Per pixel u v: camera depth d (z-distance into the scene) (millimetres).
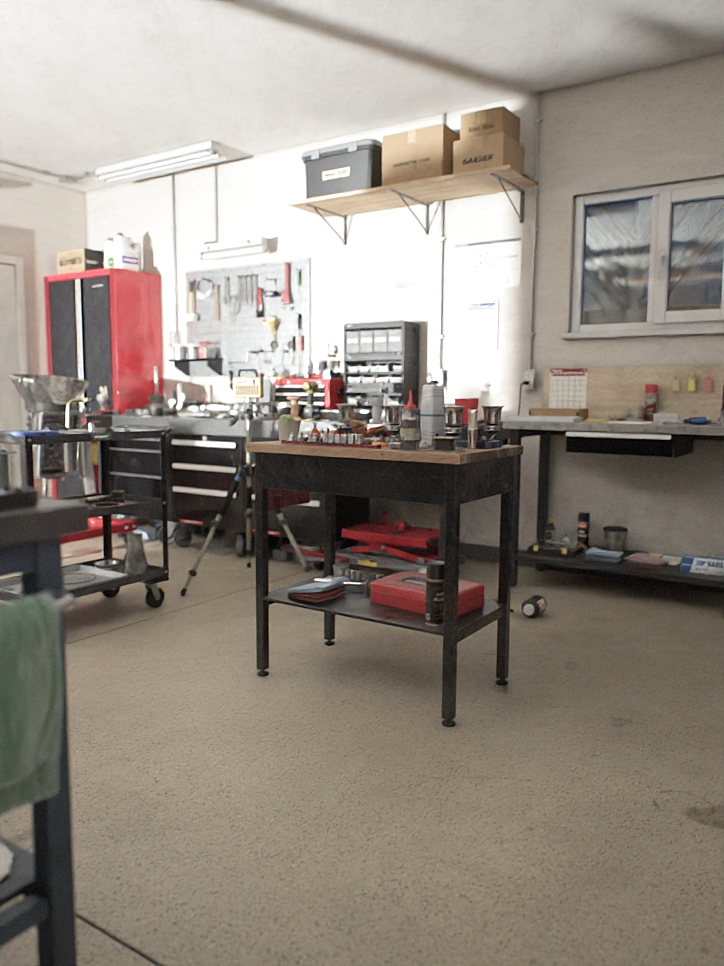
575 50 3818
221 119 4814
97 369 5998
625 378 4215
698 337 4013
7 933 1041
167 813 1894
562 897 1587
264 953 1422
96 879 1635
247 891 1599
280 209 5450
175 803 1940
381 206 4845
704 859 1721
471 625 2475
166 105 4586
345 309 5220
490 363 4670
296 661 2976
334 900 1573
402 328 4760
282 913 1532
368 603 2705
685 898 1586
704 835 1815
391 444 2472
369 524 4539
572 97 4260
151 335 6122
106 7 3424
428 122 4756
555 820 1874
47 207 6299
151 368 6144
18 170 5951
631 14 3455
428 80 4195
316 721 2432
